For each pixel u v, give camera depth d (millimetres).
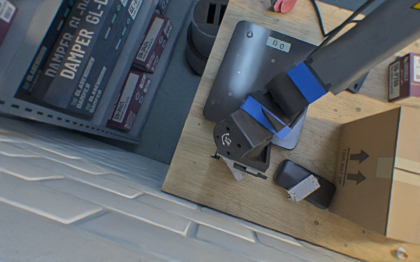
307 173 512
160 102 1484
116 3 839
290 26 603
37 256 162
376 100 573
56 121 668
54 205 256
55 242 186
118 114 1242
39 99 861
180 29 1486
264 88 327
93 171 504
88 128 835
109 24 836
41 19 524
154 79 1406
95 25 799
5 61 488
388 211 355
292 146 518
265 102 321
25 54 513
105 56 870
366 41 239
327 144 551
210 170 535
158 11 1431
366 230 519
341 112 566
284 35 566
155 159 1421
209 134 549
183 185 527
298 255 393
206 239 314
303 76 277
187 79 1515
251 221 518
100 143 1289
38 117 601
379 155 405
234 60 551
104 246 206
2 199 234
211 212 495
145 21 1000
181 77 1517
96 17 804
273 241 426
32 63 866
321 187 507
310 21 607
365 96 574
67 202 277
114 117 1238
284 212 522
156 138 1443
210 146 544
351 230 518
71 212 253
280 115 325
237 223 478
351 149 495
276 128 307
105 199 341
